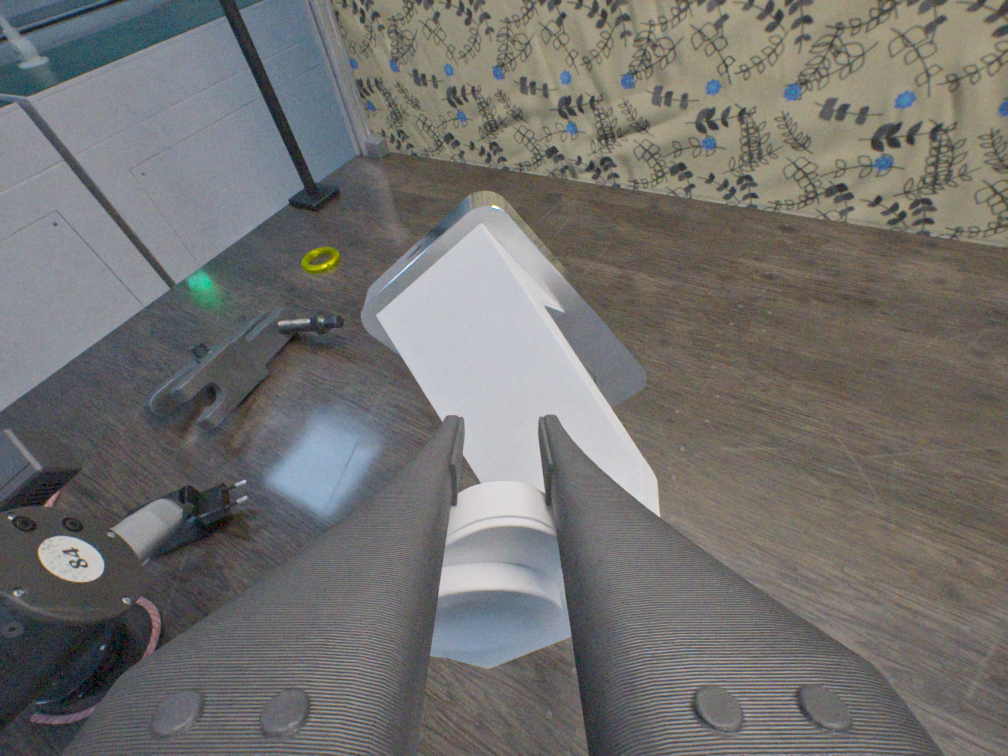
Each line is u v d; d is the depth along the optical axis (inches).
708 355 19.02
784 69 20.22
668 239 24.07
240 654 2.08
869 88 19.34
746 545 14.24
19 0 100.84
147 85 43.67
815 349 18.58
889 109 19.50
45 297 41.67
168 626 14.72
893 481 14.94
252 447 18.77
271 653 2.08
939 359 17.62
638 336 20.11
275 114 26.76
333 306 23.81
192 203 50.07
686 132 23.85
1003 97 17.70
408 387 19.80
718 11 19.91
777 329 19.46
